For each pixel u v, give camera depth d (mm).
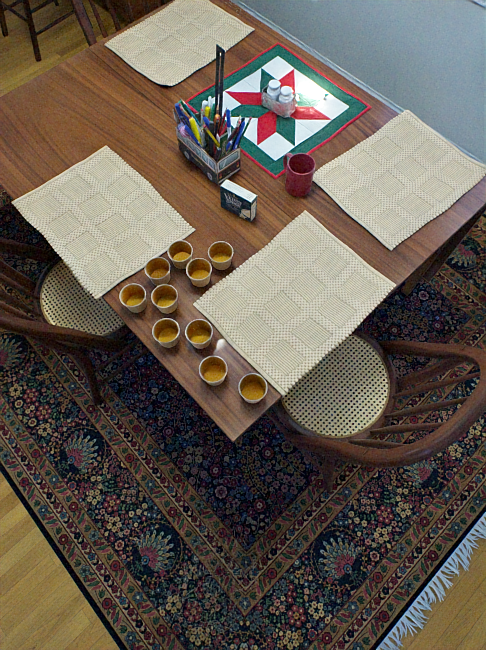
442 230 1301
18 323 1123
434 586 1572
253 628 1533
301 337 1166
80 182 1384
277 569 1603
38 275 2103
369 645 1510
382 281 1228
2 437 1803
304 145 1435
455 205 1337
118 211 1337
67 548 1638
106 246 1284
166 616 1549
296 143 1439
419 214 1320
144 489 1717
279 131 1460
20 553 1638
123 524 1669
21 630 1542
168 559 1620
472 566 1606
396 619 1539
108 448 1781
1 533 1665
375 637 1519
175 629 1534
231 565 1610
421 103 2170
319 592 1573
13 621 1553
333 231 1304
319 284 1229
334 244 1279
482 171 1373
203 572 1602
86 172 1396
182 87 1551
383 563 1607
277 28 2549
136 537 1650
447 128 2152
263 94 1457
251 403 1103
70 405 1852
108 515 1682
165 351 1160
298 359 1143
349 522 1662
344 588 1578
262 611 1552
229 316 1195
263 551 1626
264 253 1269
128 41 1644
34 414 1839
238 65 1593
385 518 1666
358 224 1313
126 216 1328
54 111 1512
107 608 1561
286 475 1732
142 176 1394
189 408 1842
